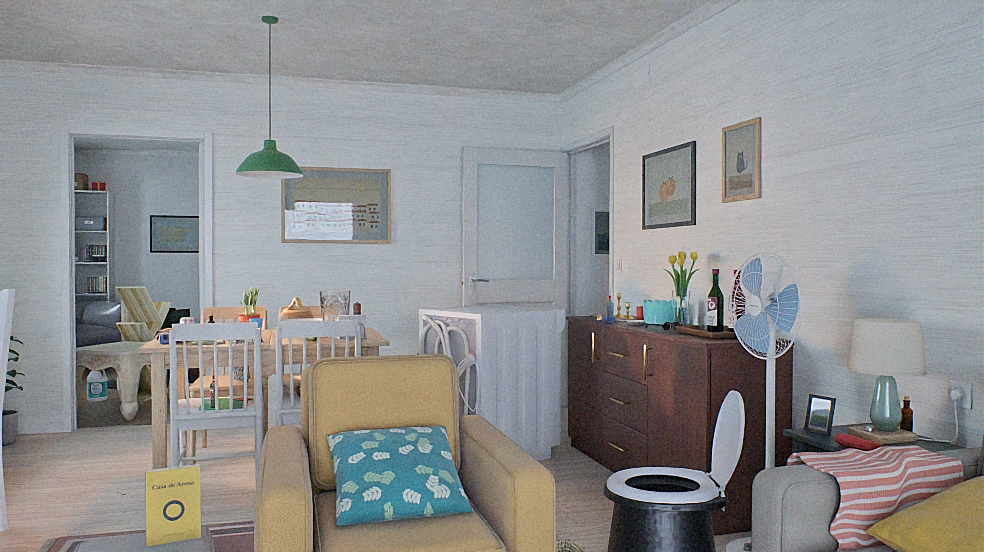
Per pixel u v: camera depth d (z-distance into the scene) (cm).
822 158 303.7
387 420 237.7
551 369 432.6
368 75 525.6
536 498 195.0
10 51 460.3
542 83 549.7
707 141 387.2
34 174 489.6
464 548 191.0
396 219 557.0
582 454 441.7
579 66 501.7
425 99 561.7
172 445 334.6
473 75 526.1
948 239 245.3
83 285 855.5
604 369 406.5
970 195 237.1
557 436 436.4
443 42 446.8
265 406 423.5
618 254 492.1
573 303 588.5
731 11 365.3
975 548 158.9
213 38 437.0
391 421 238.1
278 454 212.6
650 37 435.6
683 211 409.0
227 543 299.2
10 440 460.1
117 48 456.0
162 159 878.9
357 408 235.0
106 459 427.8
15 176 486.5
